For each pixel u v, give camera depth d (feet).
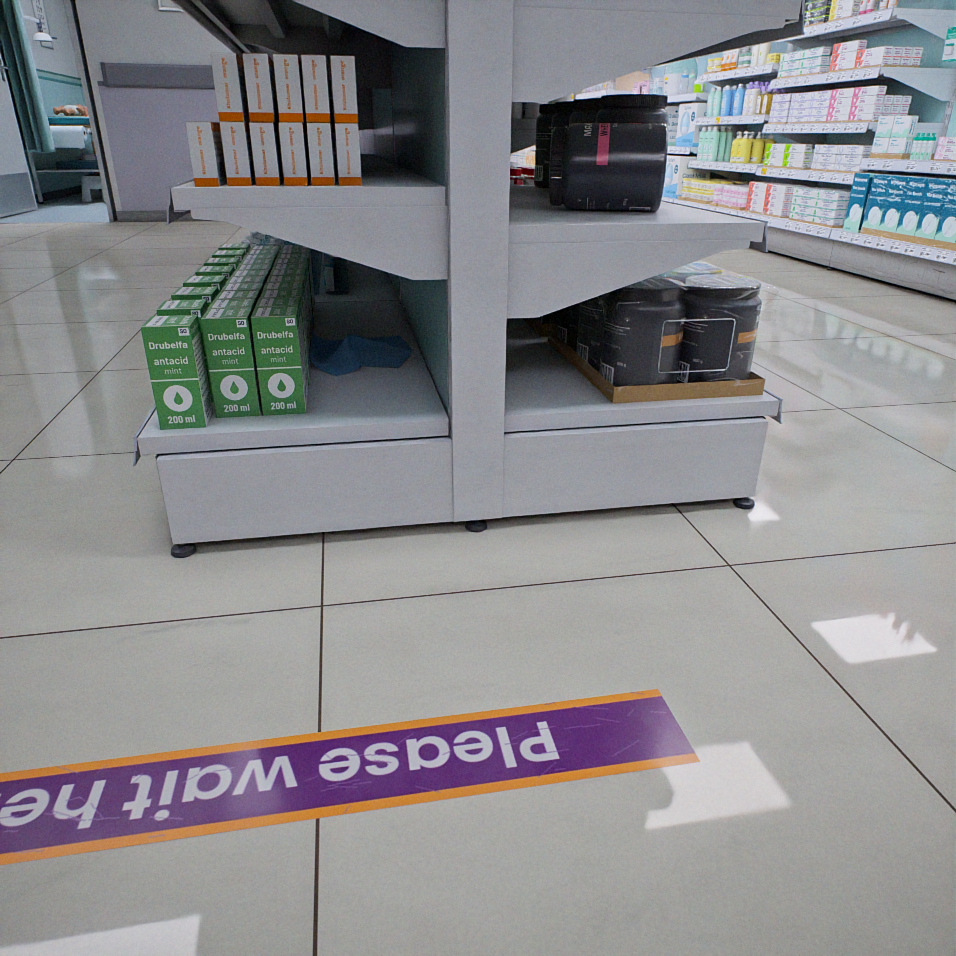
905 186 9.954
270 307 3.638
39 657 2.910
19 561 3.559
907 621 3.168
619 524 3.942
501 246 3.254
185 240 14.240
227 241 14.152
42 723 2.585
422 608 3.229
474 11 2.854
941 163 9.556
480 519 3.830
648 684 2.792
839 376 6.420
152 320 3.367
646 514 4.048
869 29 11.719
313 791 2.325
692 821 2.234
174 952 1.866
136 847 2.139
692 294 3.891
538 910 1.974
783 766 2.433
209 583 3.397
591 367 4.157
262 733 2.550
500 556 3.633
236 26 5.198
